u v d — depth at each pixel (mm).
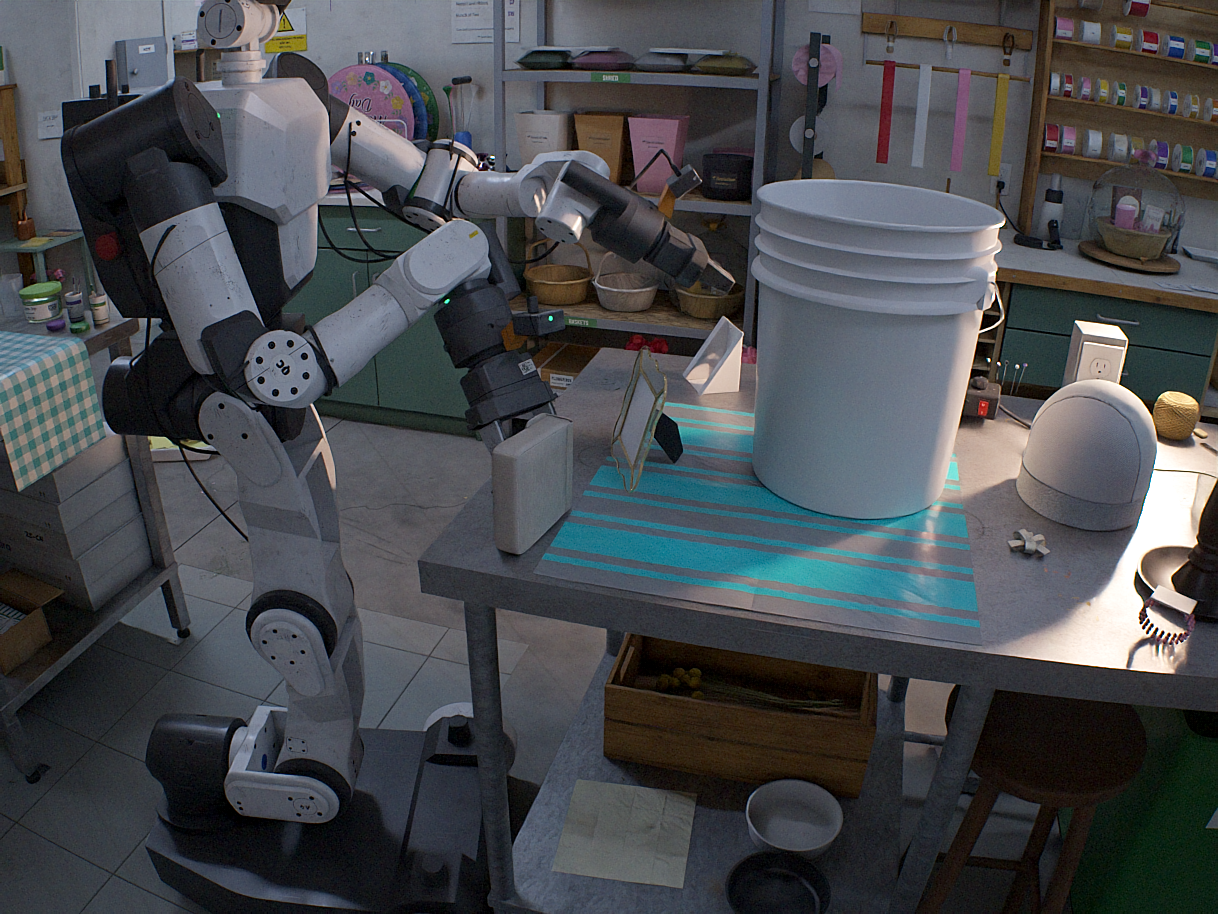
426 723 1808
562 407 1410
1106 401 1052
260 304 1070
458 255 1022
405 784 1628
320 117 1110
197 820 1474
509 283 1085
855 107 3028
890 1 2844
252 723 1524
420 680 2163
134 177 827
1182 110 2666
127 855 1581
